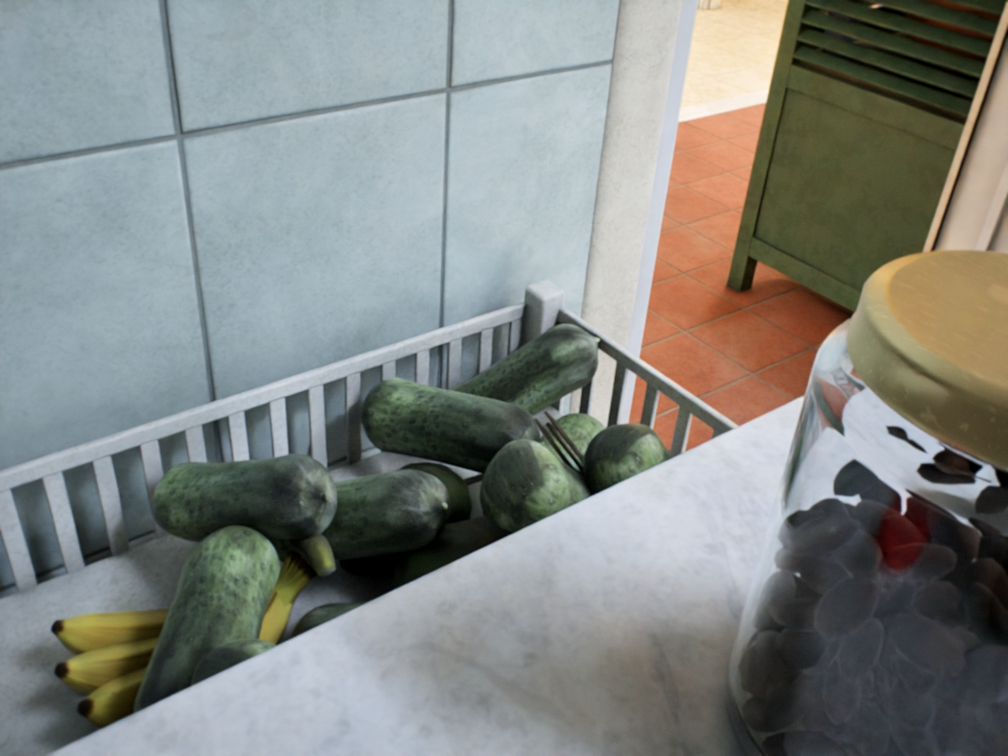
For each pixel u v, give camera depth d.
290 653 0.286
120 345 0.651
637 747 0.267
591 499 0.350
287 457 0.604
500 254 0.823
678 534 0.338
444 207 0.763
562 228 0.853
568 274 0.887
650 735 0.270
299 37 0.622
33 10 0.524
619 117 0.826
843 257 2.115
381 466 0.793
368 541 0.620
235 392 0.727
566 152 0.811
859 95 1.964
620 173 0.859
